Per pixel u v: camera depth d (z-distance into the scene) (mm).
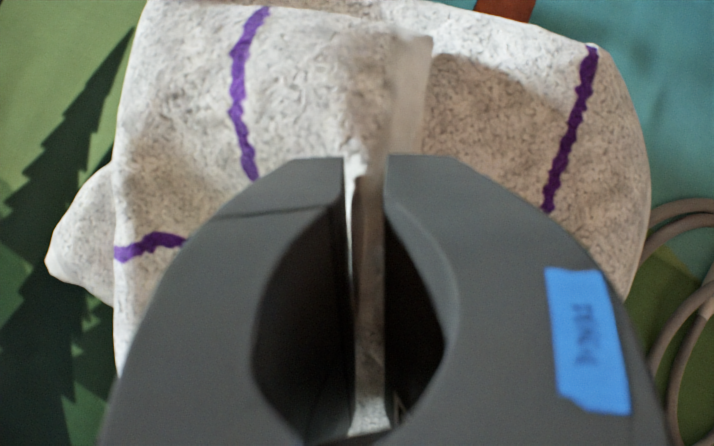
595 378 52
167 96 129
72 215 151
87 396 163
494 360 55
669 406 169
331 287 96
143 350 56
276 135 124
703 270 180
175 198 145
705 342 177
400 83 127
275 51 122
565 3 184
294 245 77
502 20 151
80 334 165
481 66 150
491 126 153
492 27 149
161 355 56
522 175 157
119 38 173
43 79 170
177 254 73
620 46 184
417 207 85
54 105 170
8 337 162
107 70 172
